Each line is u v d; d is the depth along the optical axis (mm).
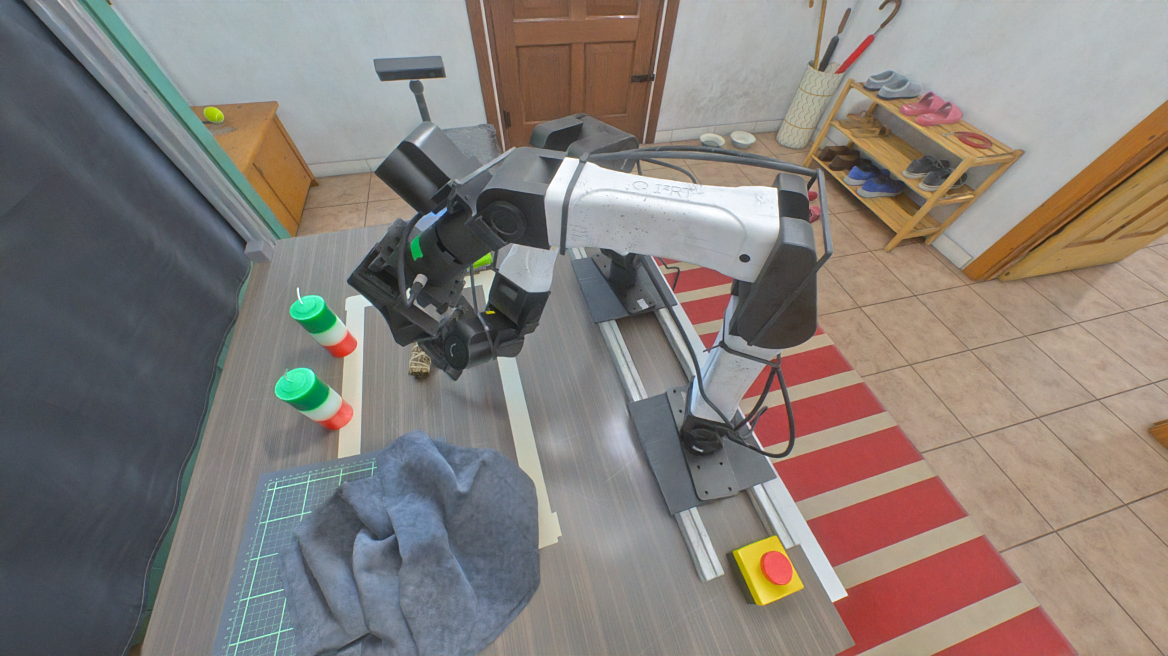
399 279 351
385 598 495
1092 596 1178
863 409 1517
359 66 1929
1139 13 1365
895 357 1681
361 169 2322
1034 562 1226
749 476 620
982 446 1452
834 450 1415
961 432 1482
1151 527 1304
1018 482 1376
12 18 524
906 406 1540
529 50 2073
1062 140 1601
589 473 647
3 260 455
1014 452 1443
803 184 300
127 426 547
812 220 2205
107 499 501
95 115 604
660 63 2278
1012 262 1886
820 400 1536
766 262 284
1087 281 2023
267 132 1815
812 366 1630
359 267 366
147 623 819
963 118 1913
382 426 681
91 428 505
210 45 1731
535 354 784
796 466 1373
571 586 552
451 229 360
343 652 495
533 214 308
